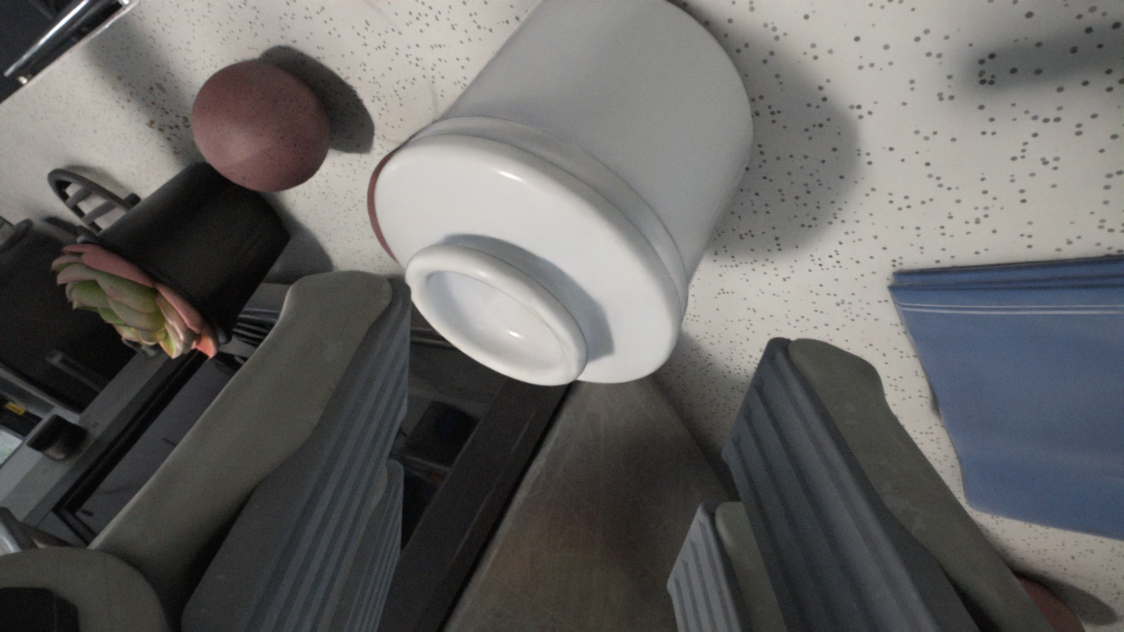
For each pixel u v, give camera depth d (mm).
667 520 377
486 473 270
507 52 183
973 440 284
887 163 199
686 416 414
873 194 211
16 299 709
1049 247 197
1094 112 161
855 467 60
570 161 151
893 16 164
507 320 205
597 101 163
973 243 208
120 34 354
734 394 362
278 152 281
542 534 285
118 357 762
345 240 439
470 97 175
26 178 701
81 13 642
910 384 282
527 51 177
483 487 266
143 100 408
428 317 199
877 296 248
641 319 170
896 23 165
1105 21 145
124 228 403
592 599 322
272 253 462
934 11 159
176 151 450
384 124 307
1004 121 173
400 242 198
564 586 302
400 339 72
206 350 462
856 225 224
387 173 173
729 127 188
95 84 422
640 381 338
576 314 173
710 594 86
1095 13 144
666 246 162
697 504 406
